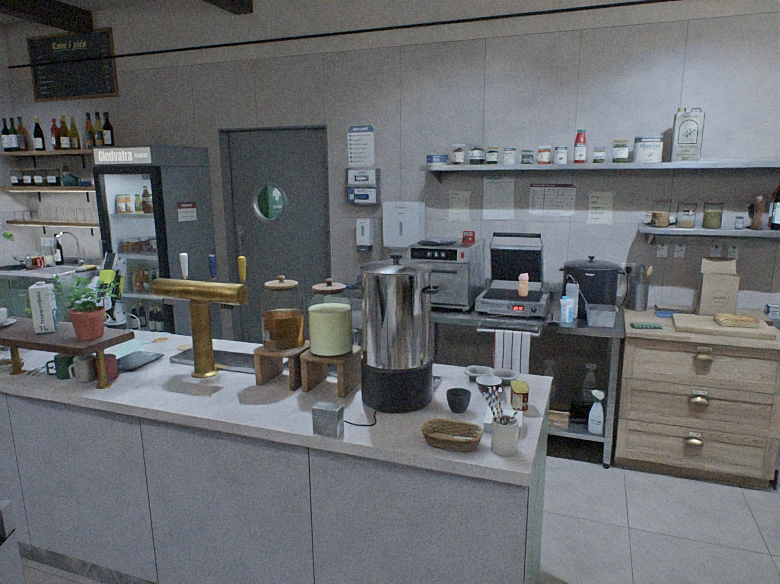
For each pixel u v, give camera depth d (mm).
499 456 1648
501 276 3626
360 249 4174
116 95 4768
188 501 2106
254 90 4323
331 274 4412
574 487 3097
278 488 1940
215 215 4684
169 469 2106
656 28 3322
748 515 2833
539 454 1937
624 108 3467
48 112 5088
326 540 1913
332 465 1840
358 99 4048
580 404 3665
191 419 1948
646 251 3589
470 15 3667
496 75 3688
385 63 3926
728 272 3287
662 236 3505
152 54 4576
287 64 4185
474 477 1669
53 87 4998
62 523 2395
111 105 4827
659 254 3553
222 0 3881
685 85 3329
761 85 3201
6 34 5072
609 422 3222
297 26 4095
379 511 1813
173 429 2057
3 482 2481
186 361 2461
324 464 1851
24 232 5380
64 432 2270
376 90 3988
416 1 3767
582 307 3384
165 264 4193
